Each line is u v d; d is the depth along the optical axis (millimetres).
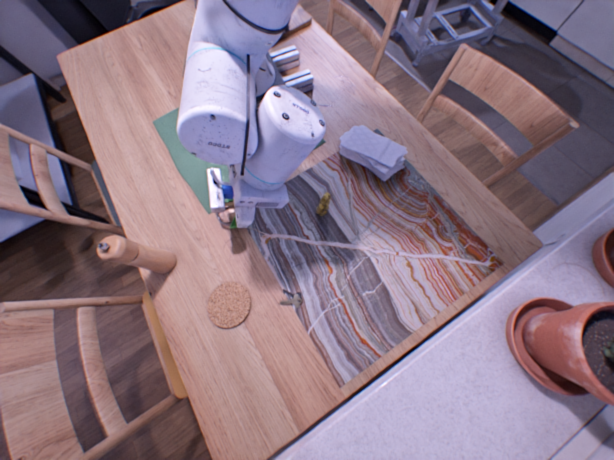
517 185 1385
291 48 728
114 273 1324
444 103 824
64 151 1619
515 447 303
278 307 524
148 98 746
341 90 720
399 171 619
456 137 1512
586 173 1390
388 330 497
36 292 1309
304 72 693
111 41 843
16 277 1342
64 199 1223
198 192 627
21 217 1200
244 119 285
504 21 1835
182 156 666
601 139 1459
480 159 1452
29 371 497
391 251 551
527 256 535
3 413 438
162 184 641
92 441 1073
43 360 526
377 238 563
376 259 547
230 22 271
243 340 505
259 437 449
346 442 313
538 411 314
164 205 620
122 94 756
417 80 1679
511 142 1482
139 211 617
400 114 681
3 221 1198
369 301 518
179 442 1057
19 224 1188
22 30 1475
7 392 454
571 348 254
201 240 583
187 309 531
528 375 328
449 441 308
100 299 695
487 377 329
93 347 629
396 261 543
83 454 484
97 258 1357
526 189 1374
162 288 549
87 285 1308
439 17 1723
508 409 316
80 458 473
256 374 484
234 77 300
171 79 768
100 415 558
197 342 508
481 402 320
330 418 336
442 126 1544
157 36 841
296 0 271
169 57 803
